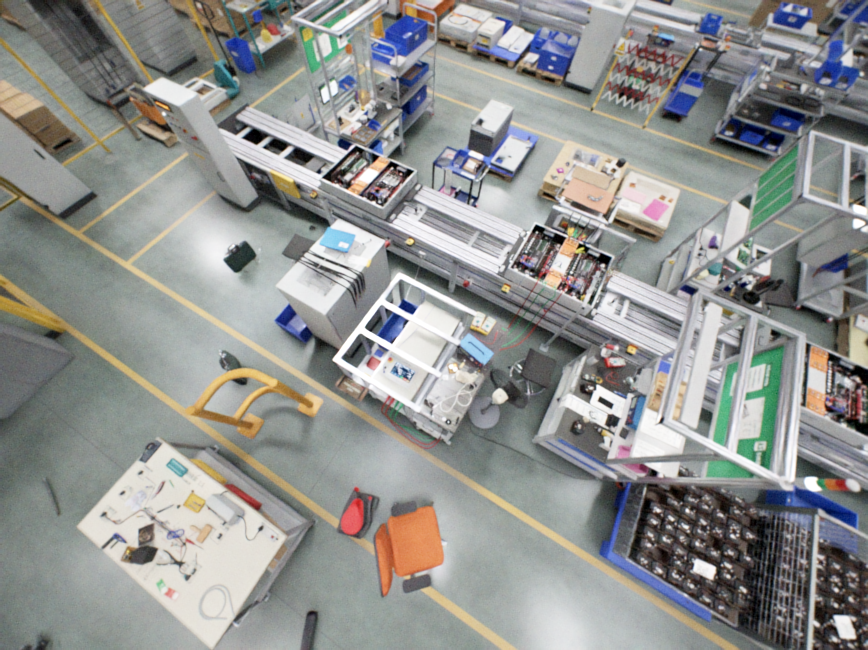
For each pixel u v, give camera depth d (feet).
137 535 8.200
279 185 14.973
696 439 5.845
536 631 9.728
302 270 10.127
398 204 13.548
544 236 12.729
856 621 8.649
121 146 18.270
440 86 21.361
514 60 21.975
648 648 9.619
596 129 19.826
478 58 22.879
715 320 6.927
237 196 15.405
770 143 18.471
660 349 11.161
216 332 13.604
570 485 11.432
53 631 9.490
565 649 9.569
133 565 7.939
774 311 14.630
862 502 11.405
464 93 21.092
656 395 8.972
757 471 5.639
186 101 11.752
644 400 9.867
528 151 18.004
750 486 6.166
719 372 10.857
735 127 19.137
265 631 9.593
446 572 10.293
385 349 12.356
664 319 14.333
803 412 9.803
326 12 12.904
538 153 18.785
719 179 18.194
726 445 5.897
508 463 11.692
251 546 8.155
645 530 9.430
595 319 11.605
